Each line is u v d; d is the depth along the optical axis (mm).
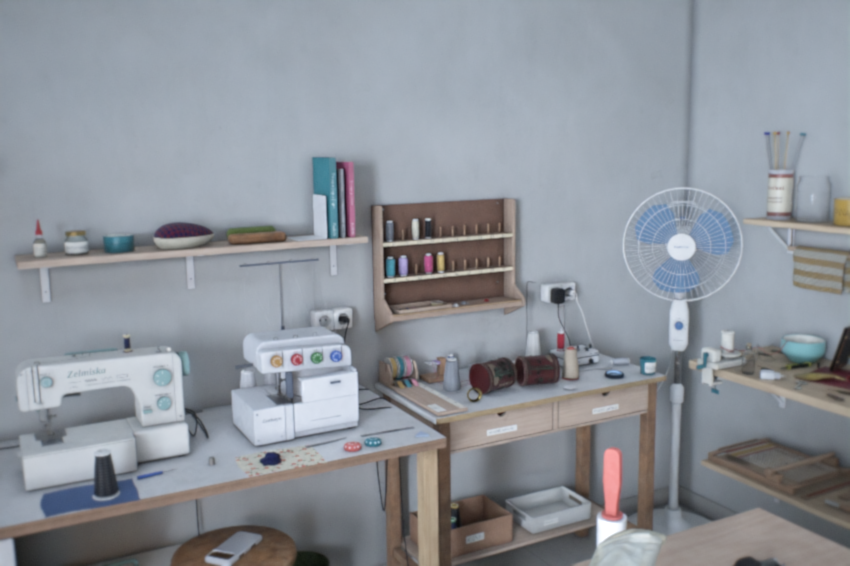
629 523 3090
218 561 2195
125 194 2435
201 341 2594
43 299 2365
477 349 3073
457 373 2746
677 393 3229
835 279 2737
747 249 3207
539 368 2774
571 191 3178
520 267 3115
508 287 3057
